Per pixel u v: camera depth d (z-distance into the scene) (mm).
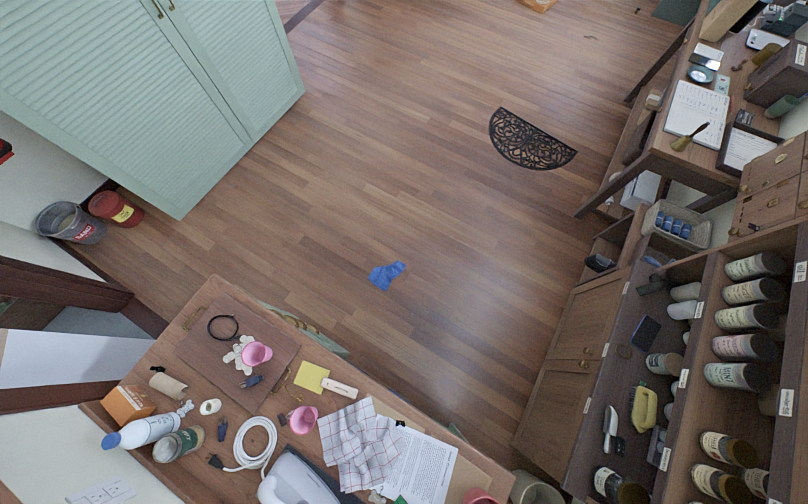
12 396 698
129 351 1359
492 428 1622
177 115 1716
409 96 2517
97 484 636
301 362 907
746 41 1647
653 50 2726
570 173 2231
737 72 1558
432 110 2460
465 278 1932
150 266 1962
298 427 797
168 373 895
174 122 1723
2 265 1268
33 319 1736
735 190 1382
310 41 2771
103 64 1339
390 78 2595
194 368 888
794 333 700
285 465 753
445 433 838
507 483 796
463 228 2064
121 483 670
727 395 874
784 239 886
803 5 1597
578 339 1468
